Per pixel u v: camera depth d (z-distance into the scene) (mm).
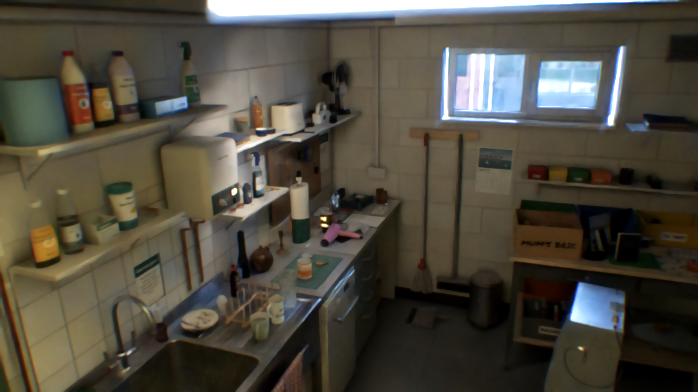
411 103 3761
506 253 3847
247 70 2786
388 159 3957
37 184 1634
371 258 3433
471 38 3478
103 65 1846
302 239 3198
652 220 3277
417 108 3756
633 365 3342
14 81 1366
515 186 3673
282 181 3166
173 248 2307
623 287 2905
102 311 1935
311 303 2480
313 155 3703
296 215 3137
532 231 3011
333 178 4177
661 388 3119
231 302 2350
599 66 3368
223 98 2591
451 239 3970
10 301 1579
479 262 3945
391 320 3935
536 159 3565
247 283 2693
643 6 2258
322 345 2685
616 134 3338
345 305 2899
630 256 2914
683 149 3226
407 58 3672
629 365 3343
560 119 3538
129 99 1780
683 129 2991
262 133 2633
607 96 3392
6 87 1369
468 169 3757
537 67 3471
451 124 3703
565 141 3462
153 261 2192
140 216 2004
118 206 1821
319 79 3742
